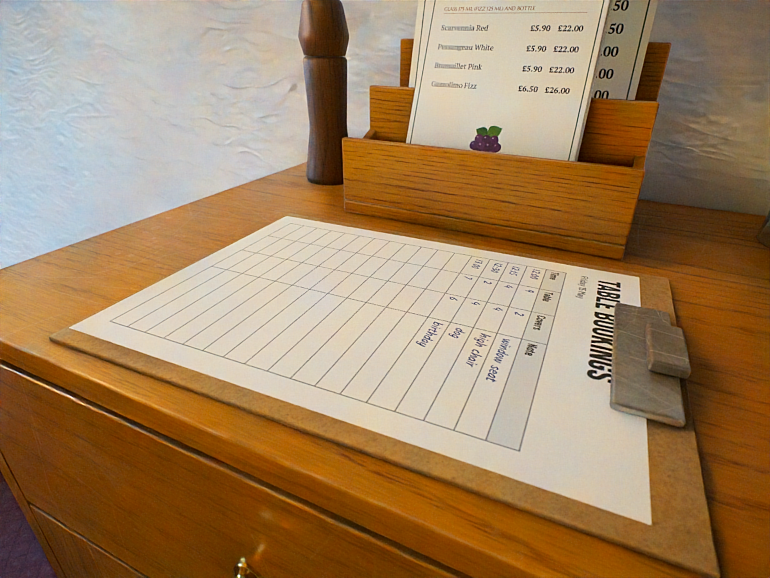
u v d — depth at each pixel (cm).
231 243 37.9
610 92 40.9
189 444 21.6
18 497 38.0
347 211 45.9
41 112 90.4
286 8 60.4
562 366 24.1
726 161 46.9
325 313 28.4
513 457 18.8
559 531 16.4
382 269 33.9
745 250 38.7
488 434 19.9
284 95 65.9
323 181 53.7
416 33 46.8
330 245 37.7
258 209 46.3
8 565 103.1
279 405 21.3
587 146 39.1
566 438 19.7
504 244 39.2
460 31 40.8
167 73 73.1
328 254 36.1
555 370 23.8
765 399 22.6
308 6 46.6
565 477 18.0
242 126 71.2
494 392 22.2
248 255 35.7
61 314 28.6
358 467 18.7
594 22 36.6
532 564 15.3
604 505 16.9
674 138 48.0
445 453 18.9
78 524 34.0
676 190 49.8
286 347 25.2
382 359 24.4
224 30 65.7
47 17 78.9
